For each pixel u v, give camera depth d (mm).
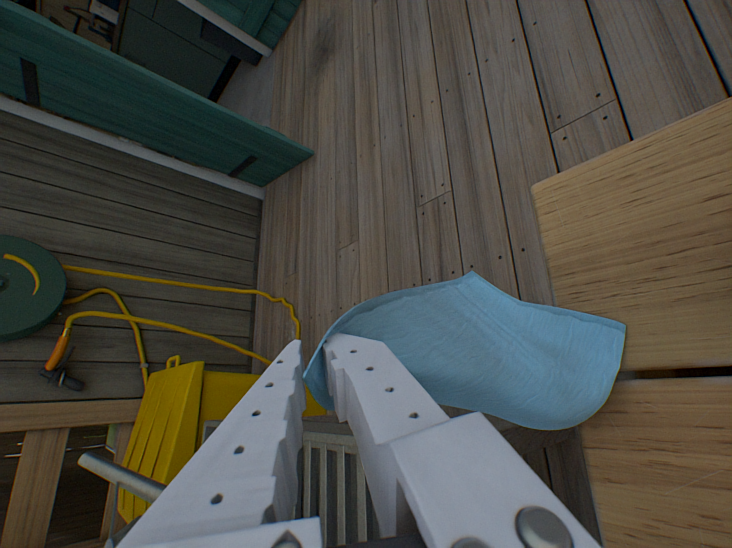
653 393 154
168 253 1685
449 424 57
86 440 4594
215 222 1887
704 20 649
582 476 664
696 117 160
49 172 1451
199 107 1403
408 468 50
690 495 140
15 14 1032
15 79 1323
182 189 1809
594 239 183
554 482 698
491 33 1030
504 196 901
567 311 185
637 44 728
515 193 879
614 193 180
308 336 1477
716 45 629
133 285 1552
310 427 527
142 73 1237
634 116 708
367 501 406
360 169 1414
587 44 808
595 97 772
